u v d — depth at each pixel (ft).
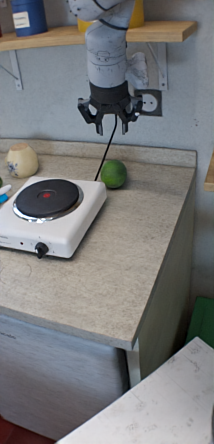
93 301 2.098
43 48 3.115
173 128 3.161
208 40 2.593
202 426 1.587
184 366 1.887
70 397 2.744
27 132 3.759
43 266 2.382
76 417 3.025
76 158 3.644
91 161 3.556
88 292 2.159
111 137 3.184
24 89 3.451
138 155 3.403
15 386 3.083
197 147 3.185
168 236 2.516
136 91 3.074
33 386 2.896
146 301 2.061
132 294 2.115
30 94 3.463
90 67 2.005
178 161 3.288
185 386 1.785
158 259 2.338
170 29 2.144
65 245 2.279
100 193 2.721
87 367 2.282
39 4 2.489
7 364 2.796
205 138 3.105
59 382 2.620
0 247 2.586
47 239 2.304
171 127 3.162
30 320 2.096
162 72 2.872
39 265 2.394
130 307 2.035
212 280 4.070
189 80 2.848
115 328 1.924
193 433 1.564
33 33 2.577
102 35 1.793
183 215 2.916
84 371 2.337
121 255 2.403
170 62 2.812
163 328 2.814
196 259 3.969
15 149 3.311
